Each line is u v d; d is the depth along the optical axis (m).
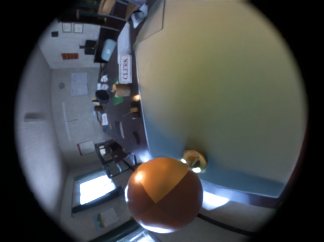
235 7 0.084
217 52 0.178
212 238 0.634
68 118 3.002
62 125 2.782
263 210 0.402
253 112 0.153
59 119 2.671
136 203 0.120
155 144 0.466
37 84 1.211
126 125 0.714
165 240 0.779
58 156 2.236
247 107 0.162
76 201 1.364
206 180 0.280
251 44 0.109
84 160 3.464
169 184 0.134
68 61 2.326
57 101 2.555
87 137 3.681
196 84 0.250
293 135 0.076
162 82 0.345
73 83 3.037
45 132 1.675
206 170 0.276
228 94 0.191
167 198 0.116
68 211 0.953
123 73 0.483
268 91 0.116
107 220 1.101
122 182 2.470
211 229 0.809
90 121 3.811
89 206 1.301
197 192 0.135
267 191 0.115
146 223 0.100
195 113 0.274
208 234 0.733
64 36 1.159
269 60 0.092
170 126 0.364
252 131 0.160
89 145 3.726
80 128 3.439
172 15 0.221
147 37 0.343
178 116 0.325
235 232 0.557
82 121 3.515
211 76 0.212
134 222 1.074
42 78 1.464
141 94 0.467
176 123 0.338
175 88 0.308
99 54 2.685
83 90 3.453
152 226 0.097
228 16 0.112
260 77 0.122
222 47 0.164
